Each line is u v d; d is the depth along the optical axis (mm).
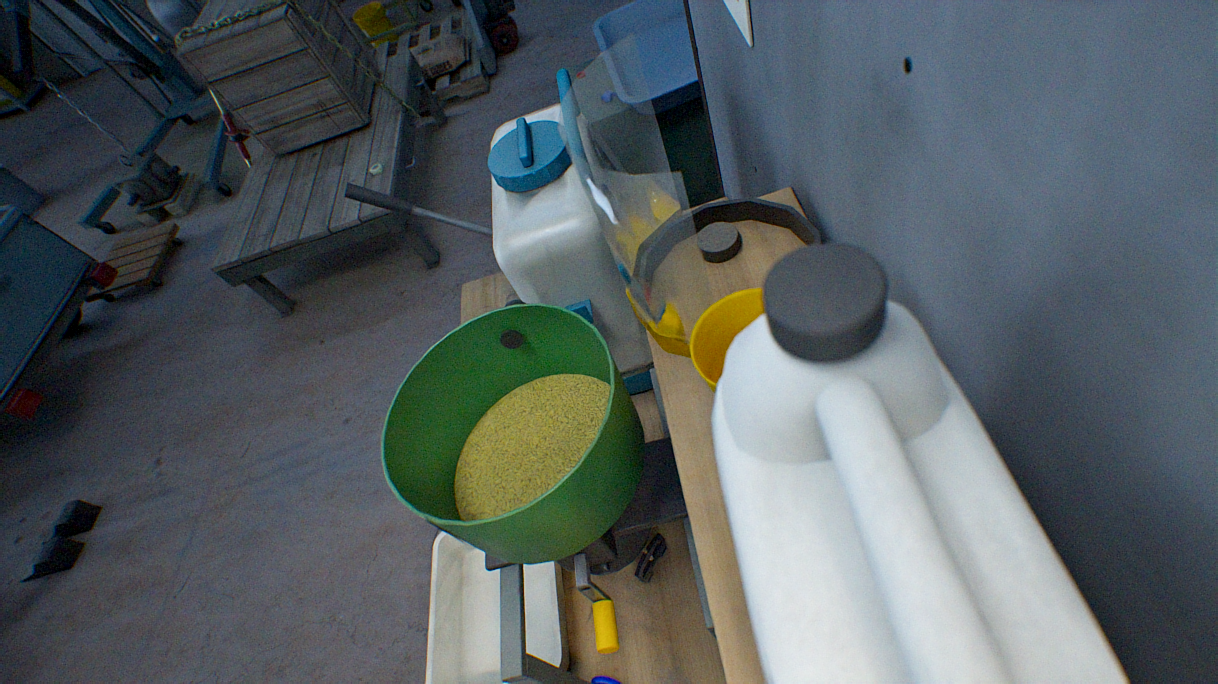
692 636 859
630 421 540
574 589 945
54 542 2484
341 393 2674
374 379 2667
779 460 266
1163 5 177
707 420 539
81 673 2213
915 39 311
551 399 645
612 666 866
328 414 2620
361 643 1968
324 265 3298
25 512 2781
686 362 582
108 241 4125
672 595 898
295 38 2782
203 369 3048
